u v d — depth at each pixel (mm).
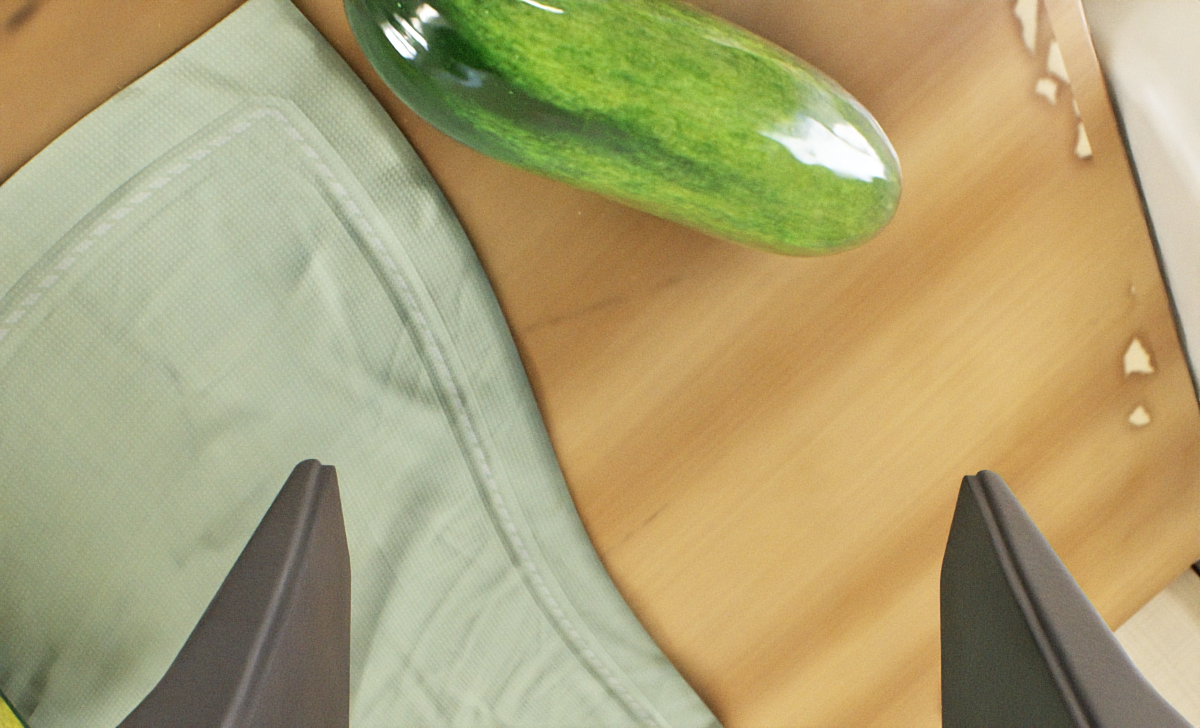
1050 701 92
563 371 242
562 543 264
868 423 285
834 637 321
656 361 250
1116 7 263
